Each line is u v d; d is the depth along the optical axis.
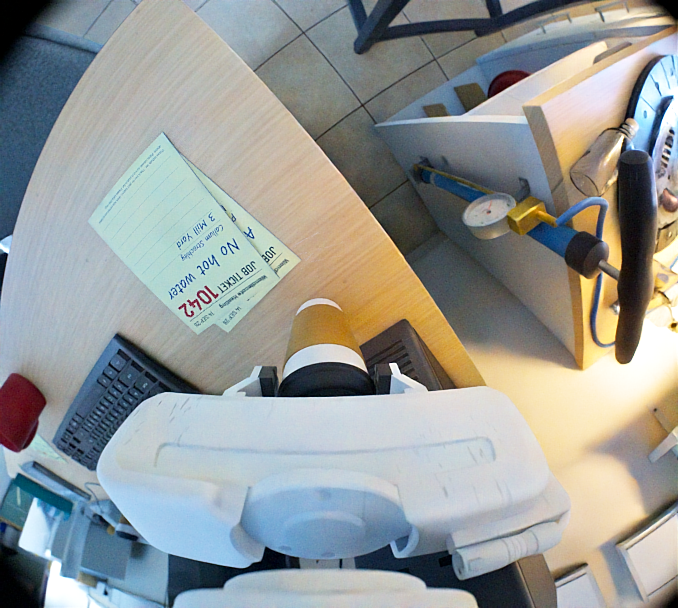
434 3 0.552
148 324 0.236
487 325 0.657
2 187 0.198
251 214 0.198
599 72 0.147
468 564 0.065
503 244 0.504
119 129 0.138
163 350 0.256
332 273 0.238
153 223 0.182
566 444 0.380
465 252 0.879
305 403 0.131
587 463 0.334
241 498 0.078
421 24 0.512
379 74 0.691
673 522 0.162
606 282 0.301
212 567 0.359
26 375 0.243
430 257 0.982
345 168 0.859
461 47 0.646
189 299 0.225
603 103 0.165
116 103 0.127
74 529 0.443
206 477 0.085
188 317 0.235
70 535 0.417
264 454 0.102
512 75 0.476
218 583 0.329
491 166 0.340
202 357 0.269
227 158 0.171
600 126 0.179
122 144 0.145
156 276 0.207
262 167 0.180
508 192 0.347
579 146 0.192
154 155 0.154
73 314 0.212
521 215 0.238
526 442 0.100
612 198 0.227
